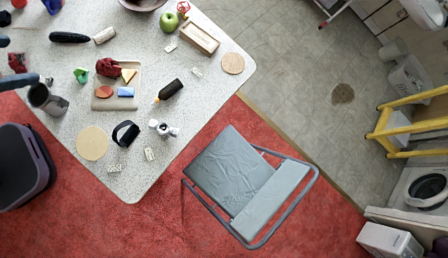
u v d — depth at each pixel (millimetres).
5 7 611
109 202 1342
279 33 1866
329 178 1888
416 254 1525
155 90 813
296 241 1744
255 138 1711
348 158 1976
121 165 752
